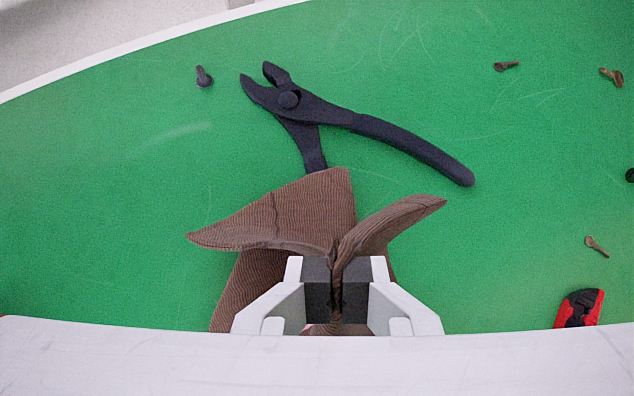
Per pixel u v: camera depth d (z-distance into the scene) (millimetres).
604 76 313
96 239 259
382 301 106
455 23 316
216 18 314
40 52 1191
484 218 274
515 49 313
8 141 274
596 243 271
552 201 280
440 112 293
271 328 93
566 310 251
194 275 256
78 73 290
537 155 289
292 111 275
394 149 284
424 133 288
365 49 304
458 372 68
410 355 73
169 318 248
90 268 254
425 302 258
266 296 106
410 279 261
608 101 306
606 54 320
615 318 259
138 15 1236
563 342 72
